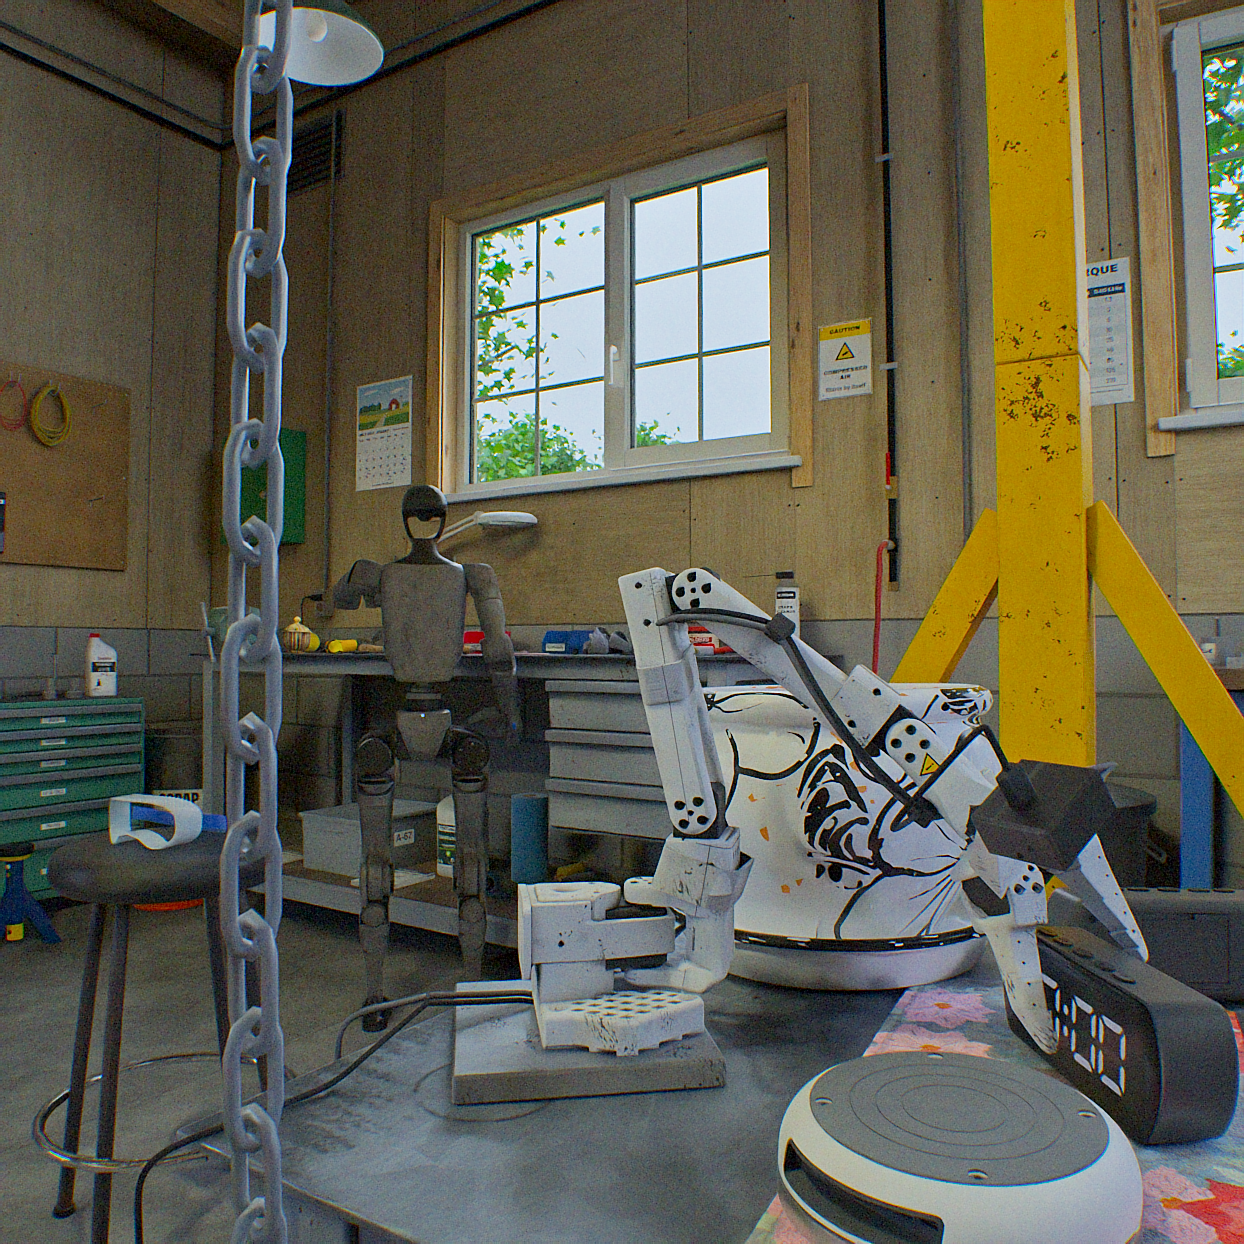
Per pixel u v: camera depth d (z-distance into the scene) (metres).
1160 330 2.363
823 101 2.858
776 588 2.750
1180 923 0.578
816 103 2.869
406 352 3.746
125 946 1.375
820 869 0.609
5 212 3.601
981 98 2.612
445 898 2.801
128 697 3.545
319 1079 0.490
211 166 4.369
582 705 2.434
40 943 2.953
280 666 0.242
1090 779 0.406
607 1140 0.430
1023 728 0.940
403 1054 0.523
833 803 0.598
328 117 4.016
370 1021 2.314
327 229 4.008
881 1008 0.590
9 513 3.599
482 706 3.507
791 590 2.723
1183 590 2.340
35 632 3.703
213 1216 1.527
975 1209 0.311
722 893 0.512
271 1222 0.229
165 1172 1.656
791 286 2.891
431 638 2.360
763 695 0.626
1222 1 2.329
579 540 3.296
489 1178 0.398
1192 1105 0.395
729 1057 0.520
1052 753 0.925
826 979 0.607
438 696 2.403
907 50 2.724
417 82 3.753
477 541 3.535
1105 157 2.449
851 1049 0.529
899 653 2.713
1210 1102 0.396
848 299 2.809
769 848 0.618
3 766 3.152
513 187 3.465
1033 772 0.430
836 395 2.821
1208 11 2.371
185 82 4.249
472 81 3.600
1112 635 2.423
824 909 0.623
